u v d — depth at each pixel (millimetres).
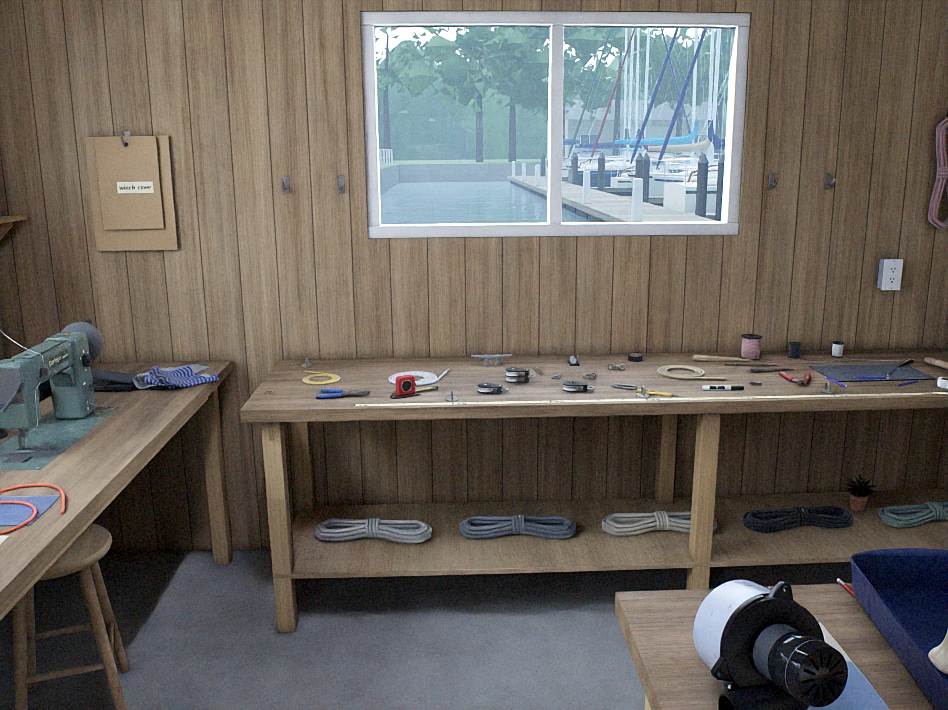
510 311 3152
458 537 2957
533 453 3292
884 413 3316
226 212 3019
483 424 3254
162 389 2739
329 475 3278
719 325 3199
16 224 2995
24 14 2826
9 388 2087
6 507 1820
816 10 2936
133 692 2439
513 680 2500
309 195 3017
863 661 1250
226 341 3132
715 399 2593
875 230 3136
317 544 2909
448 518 3112
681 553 2823
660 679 1217
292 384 2797
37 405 2152
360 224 3050
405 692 2446
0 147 2928
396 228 3069
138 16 2846
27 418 2110
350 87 2934
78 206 2990
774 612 1126
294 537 2962
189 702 2397
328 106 2946
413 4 2877
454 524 3061
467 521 2987
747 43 2968
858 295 3195
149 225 2989
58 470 2040
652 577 3102
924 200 3117
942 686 1087
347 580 3098
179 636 2732
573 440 3286
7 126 2912
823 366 2962
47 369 2188
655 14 2927
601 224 3098
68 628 2428
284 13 2865
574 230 3099
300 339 3143
